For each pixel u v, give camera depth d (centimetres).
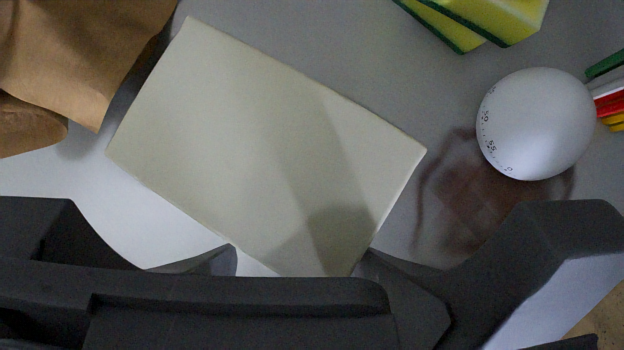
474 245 18.1
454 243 18.1
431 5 15.6
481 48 18.7
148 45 19.9
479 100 18.6
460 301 6.0
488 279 5.1
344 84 19.1
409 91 18.9
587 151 18.0
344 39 19.2
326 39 19.3
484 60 18.7
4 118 16.6
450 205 18.3
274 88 13.1
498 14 13.4
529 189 18.0
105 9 17.8
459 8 14.6
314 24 19.4
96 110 16.5
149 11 19.4
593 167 17.9
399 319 9.1
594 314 15.7
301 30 19.4
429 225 18.4
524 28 13.1
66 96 15.7
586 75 18.1
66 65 15.4
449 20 16.7
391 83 18.9
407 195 18.5
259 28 19.6
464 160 18.4
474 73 18.7
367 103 19.0
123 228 19.4
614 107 15.8
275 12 19.6
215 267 11.6
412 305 8.2
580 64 18.3
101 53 16.5
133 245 19.3
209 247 19.0
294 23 19.5
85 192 19.7
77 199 19.7
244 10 19.7
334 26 19.3
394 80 18.9
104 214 19.5
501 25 13.9
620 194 17.6
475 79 18.7
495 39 15.1
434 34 18.8
